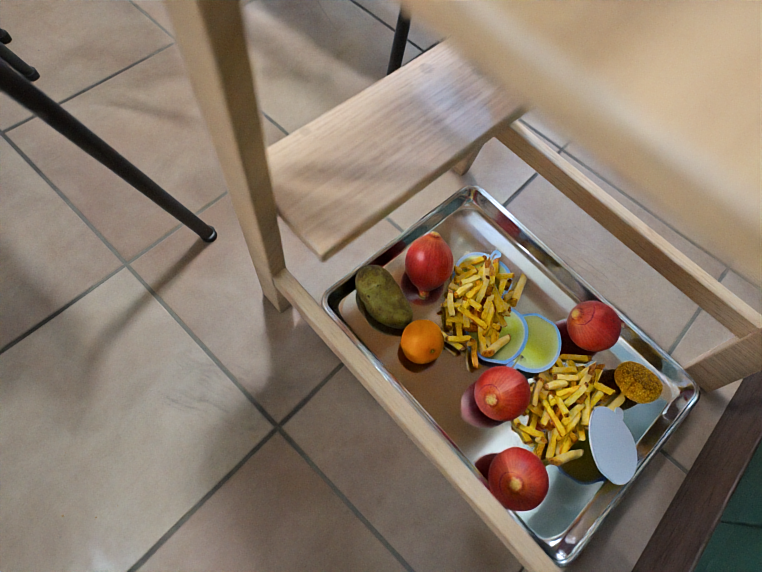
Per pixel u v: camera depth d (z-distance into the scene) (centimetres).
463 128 43.9
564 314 68.3
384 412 60.6
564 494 58.1
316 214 38.7
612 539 56.5
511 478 50.3
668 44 11.2
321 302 63.5
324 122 42.9
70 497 53.9
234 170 32.2
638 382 59.8
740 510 48.4
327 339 48.6
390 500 56.3
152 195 54.4
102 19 86.1
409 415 45.5
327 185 40.0
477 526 55.9
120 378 59.8
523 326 65.4
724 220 10.0
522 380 56.7
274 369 61.8
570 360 63.6
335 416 59.9
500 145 81.0
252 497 55.3
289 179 40.0
